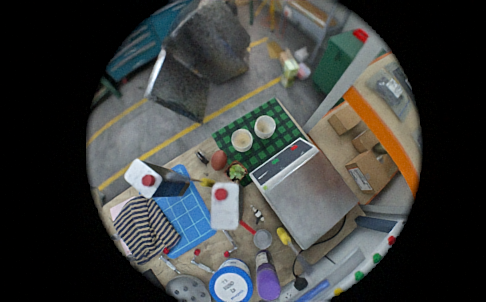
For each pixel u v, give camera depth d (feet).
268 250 1.607
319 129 2.246
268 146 1.953
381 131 1.106
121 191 4.598
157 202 1.729
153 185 1.181
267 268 1.162
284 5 5.305
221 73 5.167
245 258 1.580
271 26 6.905
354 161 1.915
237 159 1.899
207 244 1.616
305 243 1.360
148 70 6.074
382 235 1.300
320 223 1.413
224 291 1.213
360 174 1.853
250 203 1.754
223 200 1.120
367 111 1.134
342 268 0.995
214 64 4.763
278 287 0.964
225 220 1.130
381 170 1.809
